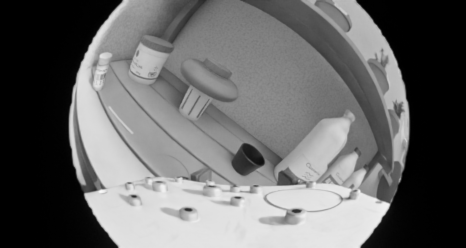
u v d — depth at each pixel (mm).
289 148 526
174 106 336
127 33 240
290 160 359
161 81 381
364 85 256
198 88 255
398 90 254
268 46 418
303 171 335
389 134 218
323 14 169
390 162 257
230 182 267
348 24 188
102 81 155
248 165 279
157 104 290
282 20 343
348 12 245
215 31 424
